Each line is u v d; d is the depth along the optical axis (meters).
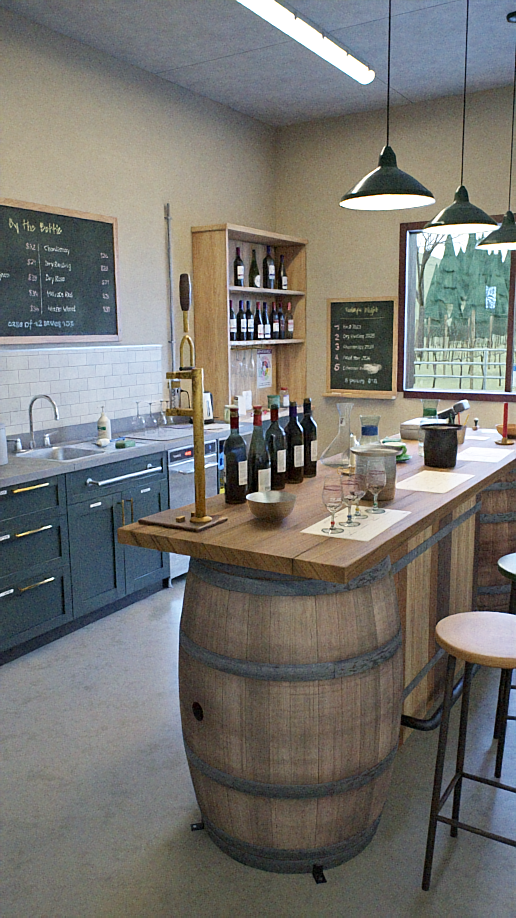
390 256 5.803
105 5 3.820
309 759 2.019
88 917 2.001
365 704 2.053
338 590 2.002
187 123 5.177
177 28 4.121
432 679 3.030
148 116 4.832
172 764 2.702
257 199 6.012
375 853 2.232
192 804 2.473
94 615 4.035
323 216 6.047
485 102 5.270
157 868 2.180
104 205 4.559
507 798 2.485
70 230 4.319
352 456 2.868
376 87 5.170
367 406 6.096
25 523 3.484
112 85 4.535
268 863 2.145
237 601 2.020
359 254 5.934
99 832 2.340
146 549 4.269
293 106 5.588
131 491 4.106
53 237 4.215
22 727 2.968
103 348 4.637
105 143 4.524
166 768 2.678
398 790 2.535
